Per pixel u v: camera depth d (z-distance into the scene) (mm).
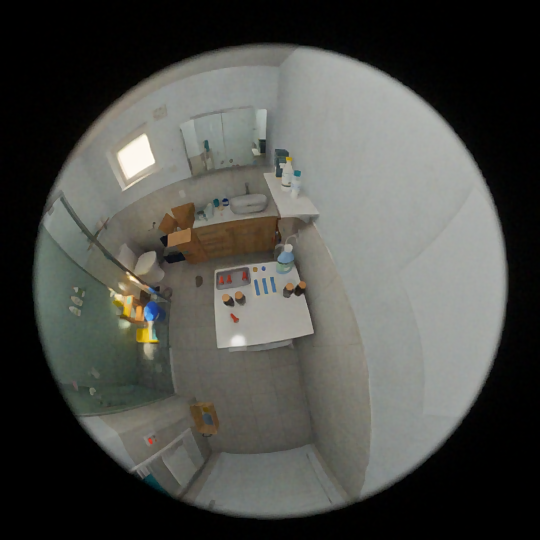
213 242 1638
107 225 858
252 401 1160
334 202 457
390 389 219
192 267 1946
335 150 320
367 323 379
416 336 180
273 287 897
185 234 1362
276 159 664
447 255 98
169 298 1692
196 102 323
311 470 344
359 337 414
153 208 1233
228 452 717
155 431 311
